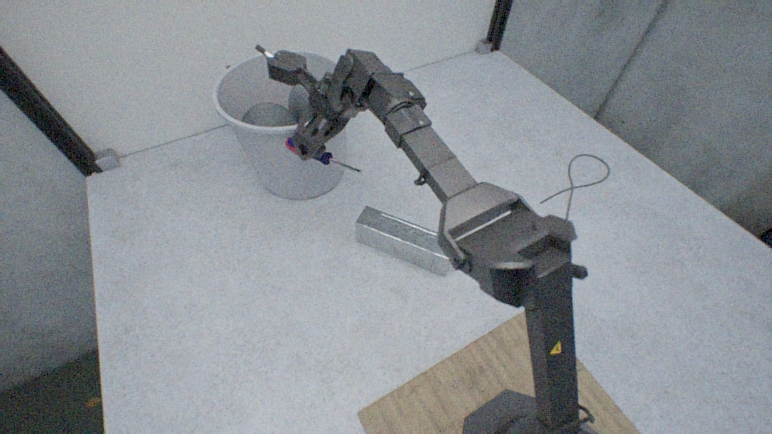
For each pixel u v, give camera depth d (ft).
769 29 5.018
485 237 1.136
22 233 3.269
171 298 2.307
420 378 1.993
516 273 1.027
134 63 2.615
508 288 1.033
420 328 2.220
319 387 2.009
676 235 2.677
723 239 2.663
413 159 1.354
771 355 2.161
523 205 1.238
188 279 2.389
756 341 2.210
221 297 2.317
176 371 2.045
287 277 2.411
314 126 1.751
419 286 2.390
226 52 2.871
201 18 2.618
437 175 1.277
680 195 2.915
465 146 3.218
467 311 2.292
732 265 2.531
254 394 1.982
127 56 2.563
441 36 3.817
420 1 3.396
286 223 2.676
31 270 3.582
